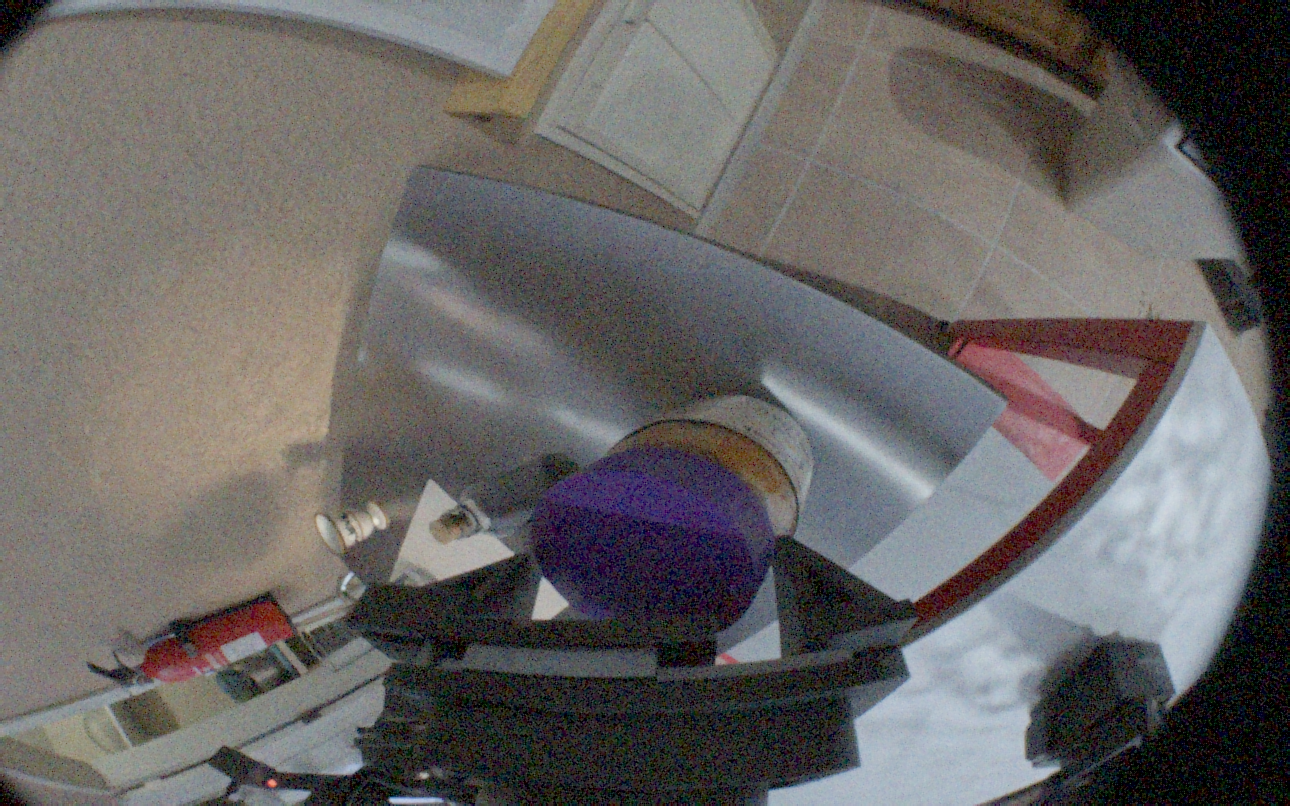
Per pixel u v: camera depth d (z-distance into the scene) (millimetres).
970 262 611
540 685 69
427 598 97
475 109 296
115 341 234
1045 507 151
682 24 369
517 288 262
